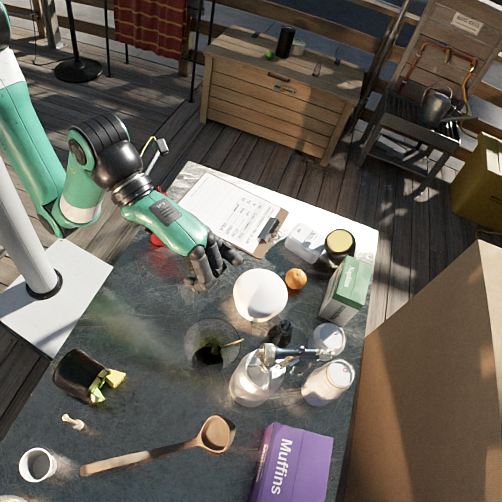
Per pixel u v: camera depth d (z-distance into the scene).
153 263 0.951
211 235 0.524
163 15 2.428
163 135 2.591
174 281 0.931
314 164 2.693
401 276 2.197
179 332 0.852
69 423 0.690
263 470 0.632
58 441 0.666
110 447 0.679
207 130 2.712
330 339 0.841
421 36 2.226
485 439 0.806
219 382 0.799
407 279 2.191
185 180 1.152
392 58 2.481
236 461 0.706
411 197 2.680
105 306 0.856
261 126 2.621
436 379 1.122
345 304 0.857
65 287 1.452
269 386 0.647
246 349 0.856
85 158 0.468
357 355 0.896
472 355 0.985
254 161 2.588
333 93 2.216
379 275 2.170
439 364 1.137
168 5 2.352
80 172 0.512
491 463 0.753
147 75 3.051
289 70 2.291
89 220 0.692
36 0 2.917
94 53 3.158
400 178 2.797
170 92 2.944
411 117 2.569
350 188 2.604
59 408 0.703
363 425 1.519
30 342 1.293
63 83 2.796
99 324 0.827
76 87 2.787
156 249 0.979
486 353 0.928
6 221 1.027
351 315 0.881
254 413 0.771
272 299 0.862
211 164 2.490
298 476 0.634
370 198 2.580
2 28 0.524
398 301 2.079
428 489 0.935
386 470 1.194
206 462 0.696
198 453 0.704
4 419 1.362
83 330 0.811
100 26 3.005
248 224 1.083
